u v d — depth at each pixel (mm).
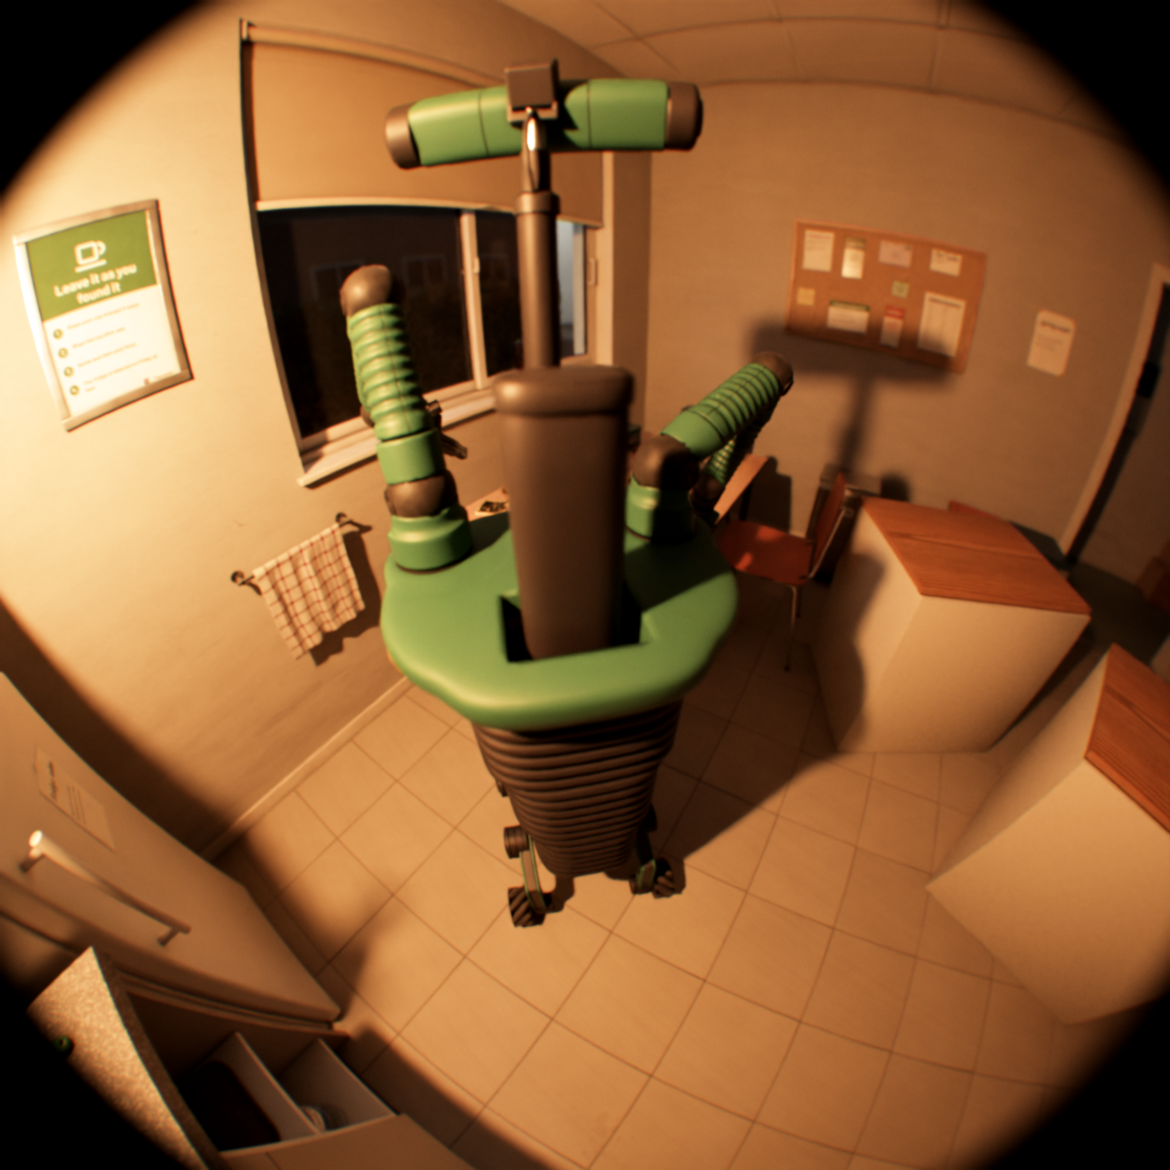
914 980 839
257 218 808
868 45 830
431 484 615
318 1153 277
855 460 2314
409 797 1423
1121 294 1001
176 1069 328
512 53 987
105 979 241
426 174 1079
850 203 1580
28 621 561
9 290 330
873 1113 562
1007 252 1276
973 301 1503
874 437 2183
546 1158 566
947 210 1337
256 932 806
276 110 619
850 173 1486
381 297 513
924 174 1294
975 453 1882
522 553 485
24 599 546
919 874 1106
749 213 1874
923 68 845
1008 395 1631
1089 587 2358
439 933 1056
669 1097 696
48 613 605
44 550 575
